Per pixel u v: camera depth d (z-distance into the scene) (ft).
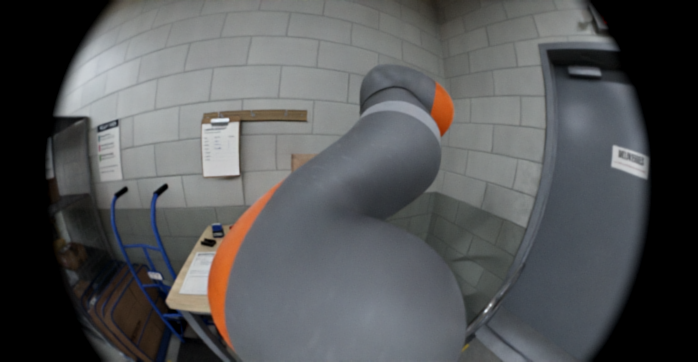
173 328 1.864
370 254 0.283
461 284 3.791
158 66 1.612
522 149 2.412
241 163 2.885
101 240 1.421
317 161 0.538
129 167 1.809
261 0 2.023
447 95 1.030
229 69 2.327
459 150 3.998
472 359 2.249
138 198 2.030
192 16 1.543
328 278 0.243
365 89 0.977
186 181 2.506
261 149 2.968
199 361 1.733
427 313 0.212
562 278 1.534
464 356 2.416
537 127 2.015
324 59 2.918
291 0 2.244
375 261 0.272
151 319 1.641
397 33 3.244
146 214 2.175
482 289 3.147
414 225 4.878
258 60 2.485
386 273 0.255
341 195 0.490
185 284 1.359
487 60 2.675
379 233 0.343
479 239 3.458
